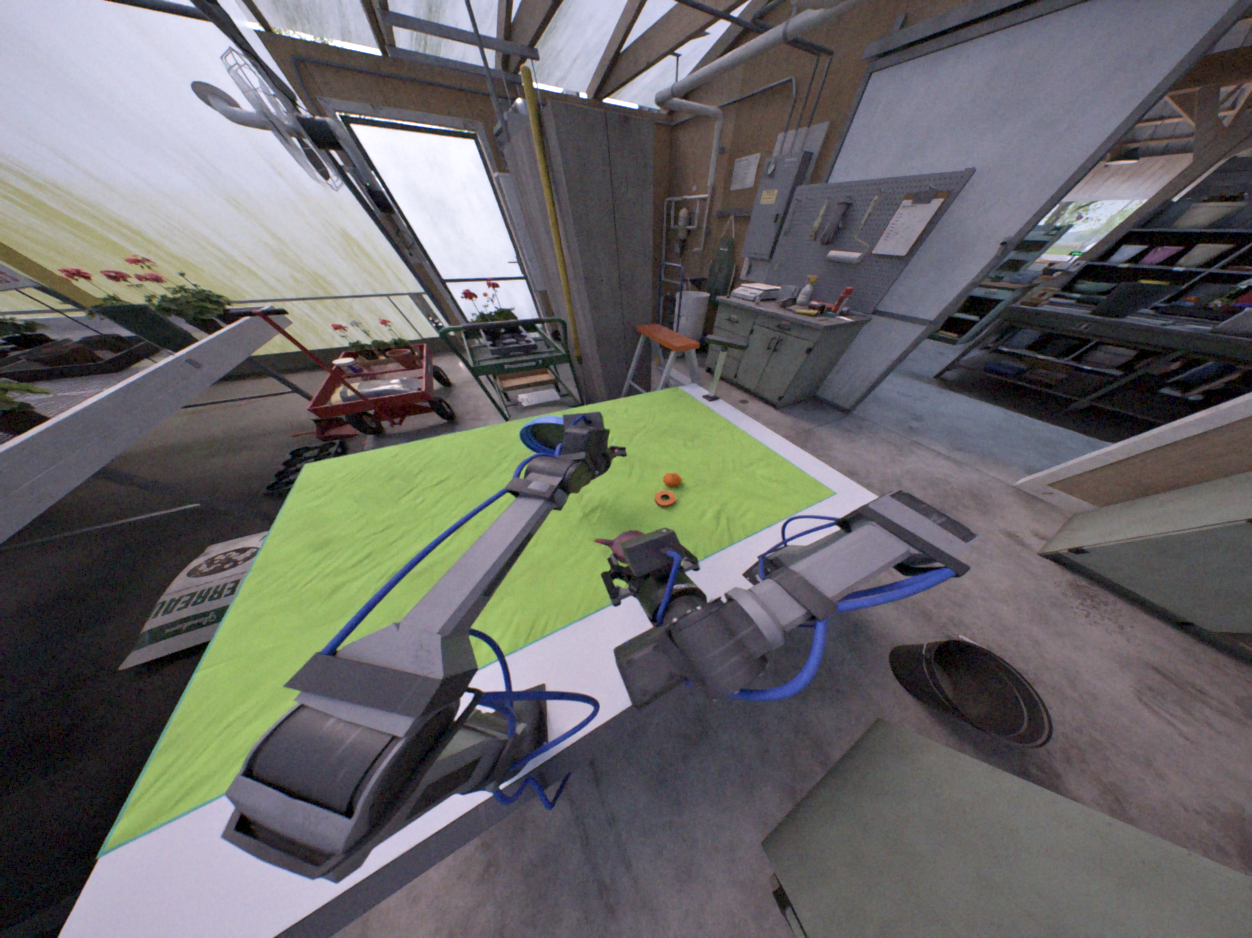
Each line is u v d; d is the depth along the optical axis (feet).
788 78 5.561
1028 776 2.586
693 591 0.971
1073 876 1.317
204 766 1.206
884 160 4.944
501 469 2.708
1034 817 1.575
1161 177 15.726
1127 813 2.433
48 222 5.194
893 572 4.121
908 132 4.575
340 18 5.209
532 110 2.695
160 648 3.031
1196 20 2.754
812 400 8.300
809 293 6.601
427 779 0.647
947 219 4.656
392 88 5.956
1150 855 1.262
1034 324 8.127
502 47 5.084
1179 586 3.380
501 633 1.625
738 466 2.832
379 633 0.589
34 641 3.198
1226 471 3.745
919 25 3.994
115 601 3.547
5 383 2.573
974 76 3.866
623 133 2.856
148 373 3.349
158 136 4.653
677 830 2.305
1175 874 1.186
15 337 4.048
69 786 2.401
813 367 6.747
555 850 2.216
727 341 3.105
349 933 1.938
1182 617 3.470
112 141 4.566
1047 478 5.168
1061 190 3.695
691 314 9.564
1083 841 1.401
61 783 2.412
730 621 0.634
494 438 3.095
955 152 4.284
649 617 0.952
